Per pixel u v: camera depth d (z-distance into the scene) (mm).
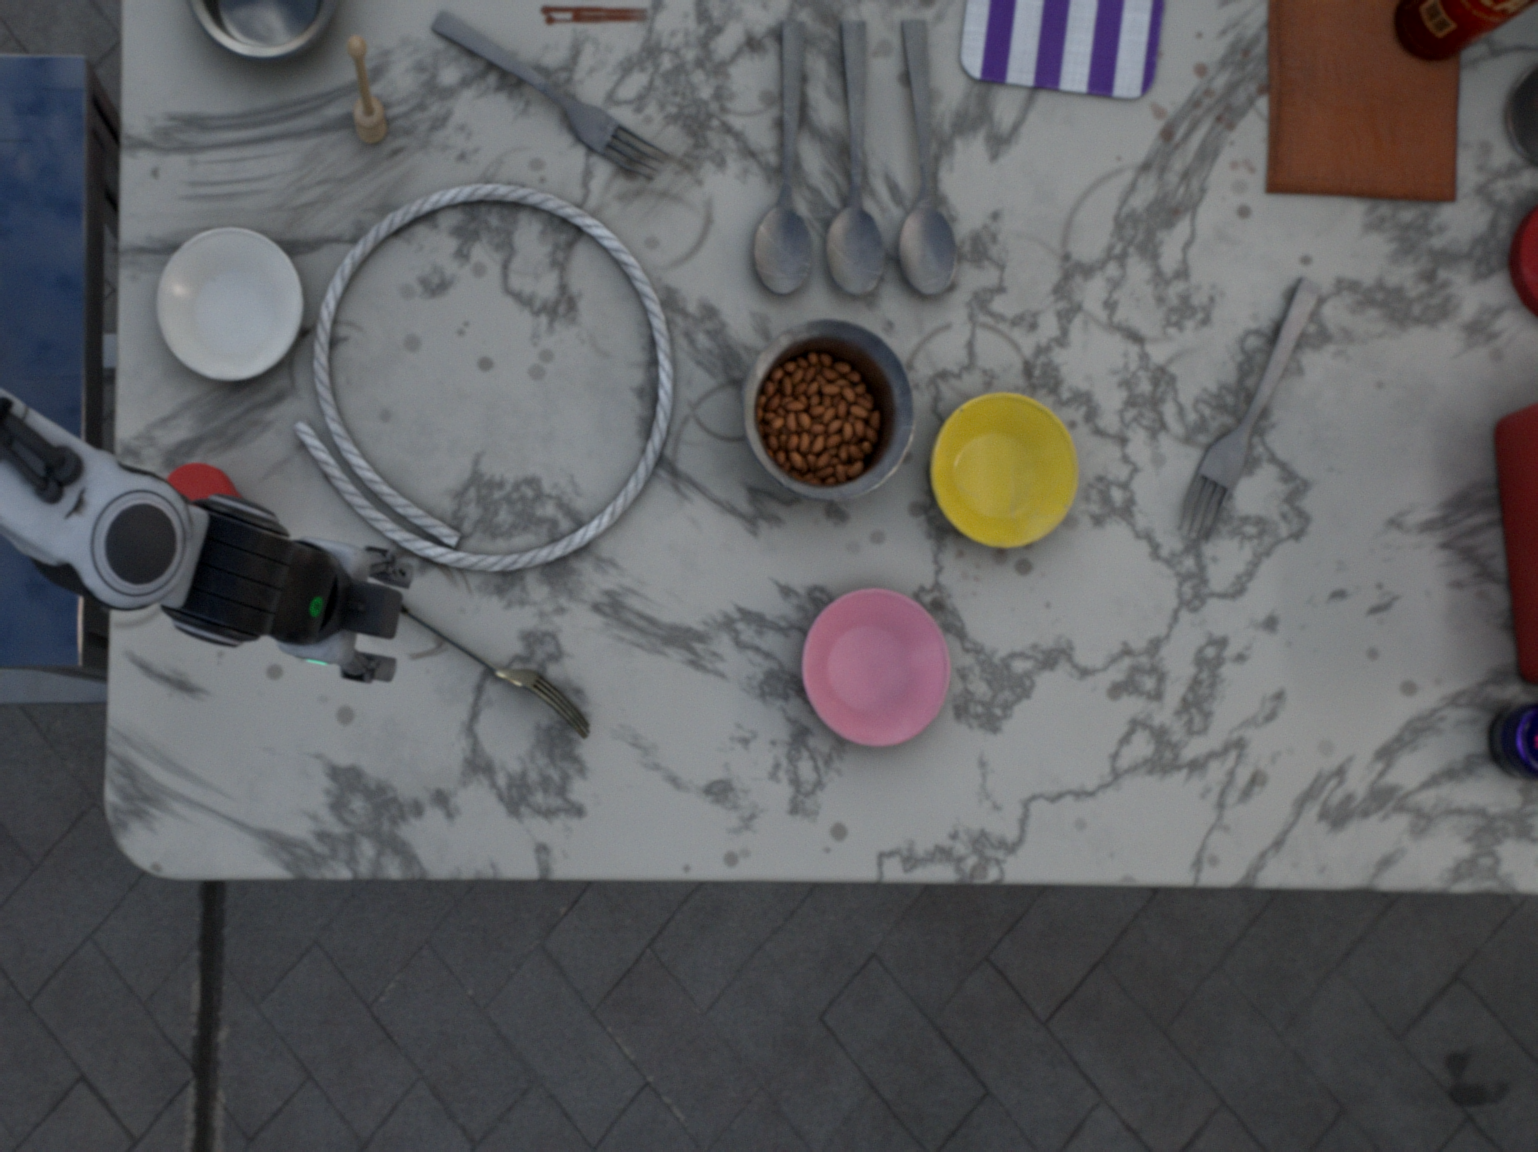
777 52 959
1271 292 947
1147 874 914
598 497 933
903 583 929
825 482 917
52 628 931
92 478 514
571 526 931
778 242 946
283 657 922
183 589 556
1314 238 950
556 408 938
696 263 947
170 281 923
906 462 936
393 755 917
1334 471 937
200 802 914
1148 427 939
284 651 681
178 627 573
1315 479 937
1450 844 917
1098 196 952
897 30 961
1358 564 932
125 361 938
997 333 944
